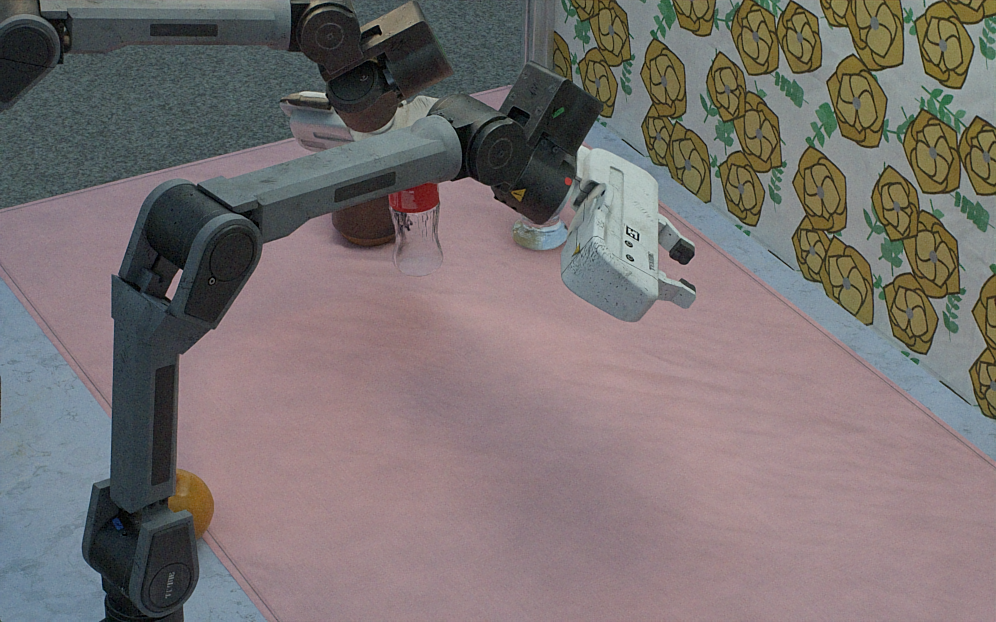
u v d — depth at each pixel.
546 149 2.022
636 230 2.055
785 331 2.481
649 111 2.769
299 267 2.573
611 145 2.829
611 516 2.202
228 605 2.081
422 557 2.144
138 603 1.894
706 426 2.330
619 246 2.023
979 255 2.298
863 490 2.244
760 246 2.632
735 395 2.377
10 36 2.104
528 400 2.362
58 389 2.364
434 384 2.384
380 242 2.608
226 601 2.086
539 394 2.372
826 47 2.431
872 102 2.386
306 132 2.341
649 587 2.113
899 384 2.401
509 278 2.562
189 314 1.799
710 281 2.565
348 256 2.595
